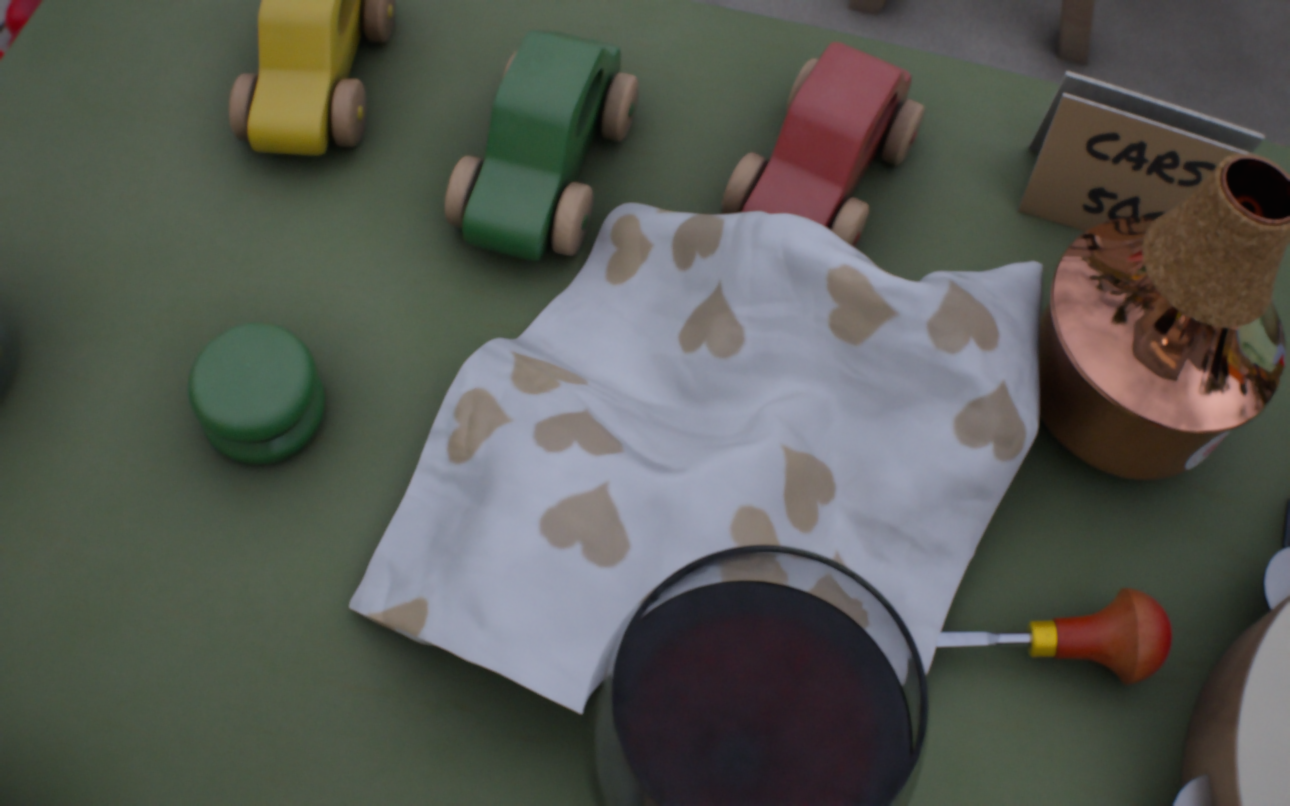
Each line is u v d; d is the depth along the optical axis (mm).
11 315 543
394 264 564
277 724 458
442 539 473
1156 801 455
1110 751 465
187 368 533
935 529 482
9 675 461
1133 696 476
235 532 496
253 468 511
